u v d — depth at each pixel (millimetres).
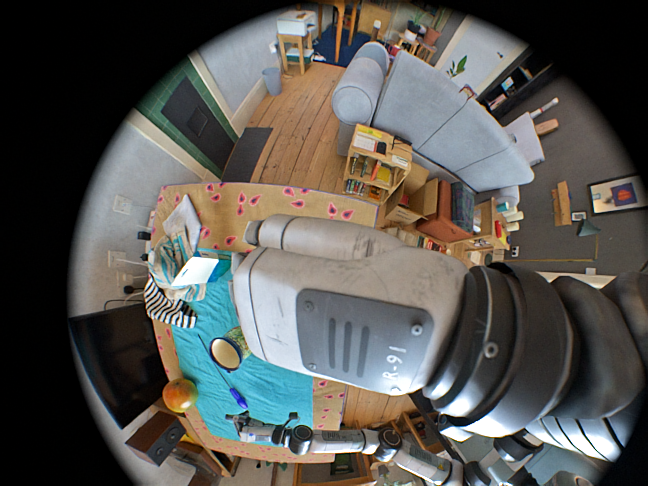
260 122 640
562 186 552
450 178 978
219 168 618
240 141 639
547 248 895
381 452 313
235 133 564
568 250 671
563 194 569
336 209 336
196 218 215
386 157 590
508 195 754
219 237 260
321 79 624
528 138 691
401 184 810
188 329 259
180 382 223
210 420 304
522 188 1062
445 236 1143
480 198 1017
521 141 794
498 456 159
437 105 351
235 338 230
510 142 375
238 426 205
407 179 921
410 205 1150
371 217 364
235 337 232
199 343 276
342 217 345
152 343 304
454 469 230
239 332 250
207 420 299
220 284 279
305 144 829
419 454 297
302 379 389
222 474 395
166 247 187
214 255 210
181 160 301
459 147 588
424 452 306
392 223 1170
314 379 400
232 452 348
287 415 395
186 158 324
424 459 277
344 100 384
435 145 657
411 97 347
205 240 247
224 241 267
